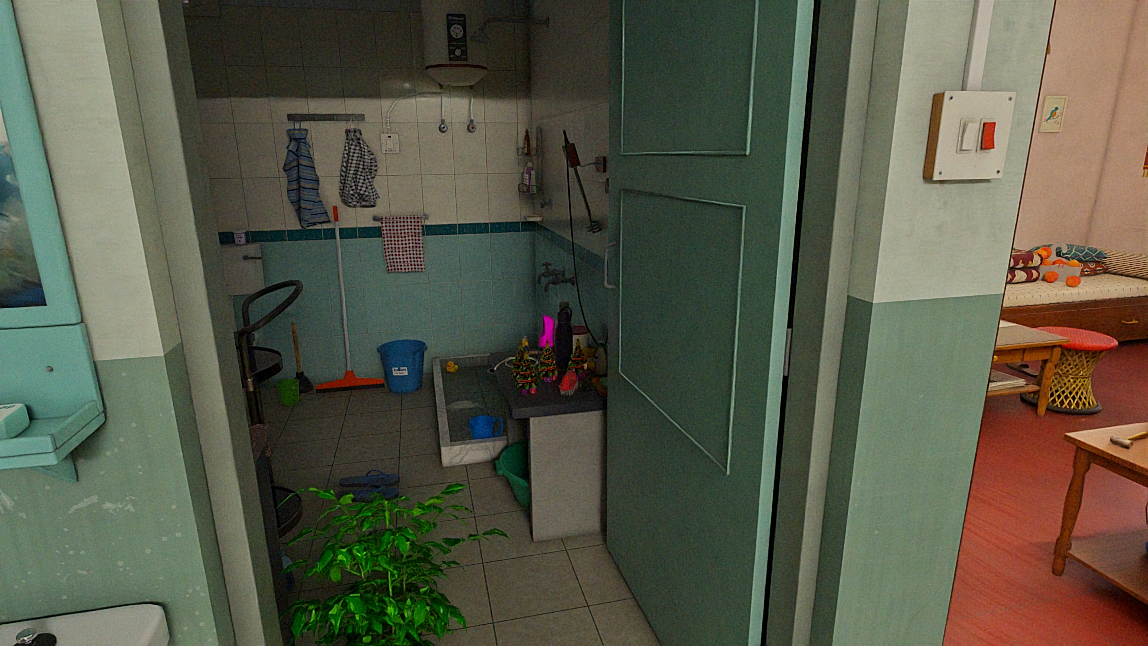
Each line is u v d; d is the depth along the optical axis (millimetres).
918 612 1190
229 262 3563
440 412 3236
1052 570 2112
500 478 2774
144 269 737
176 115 757
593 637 1856
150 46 733
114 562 815
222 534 900
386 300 3953
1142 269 4554
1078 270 4490
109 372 756
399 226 3775
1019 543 2279
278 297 3798
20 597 799
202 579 848
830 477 1127
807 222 1072
